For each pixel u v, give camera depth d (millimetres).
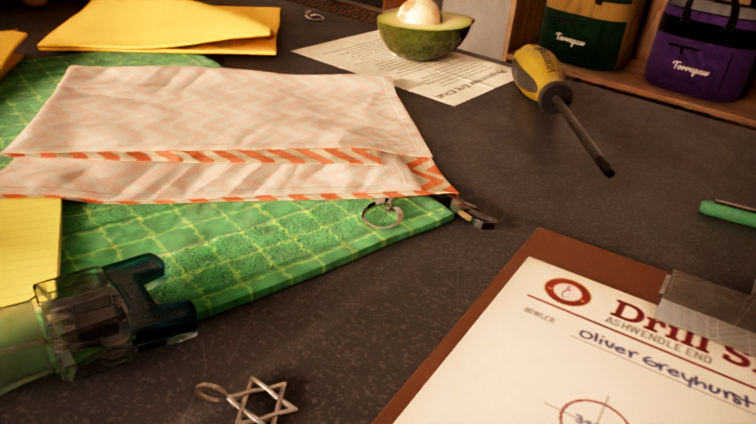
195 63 496
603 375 228
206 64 496
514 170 380
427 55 540
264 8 676
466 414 207
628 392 221
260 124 390
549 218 332
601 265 291
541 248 300
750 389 227
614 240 318
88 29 523
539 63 470
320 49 570
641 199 360
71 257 263
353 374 223
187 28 518
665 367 234
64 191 298
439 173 364
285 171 341
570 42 2083
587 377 226
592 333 248
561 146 418
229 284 255
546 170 384
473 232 314
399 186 335
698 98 1922
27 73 447
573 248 302
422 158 382
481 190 354
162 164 338
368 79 483
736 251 318
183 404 206
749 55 1811
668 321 256
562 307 261
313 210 312
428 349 238
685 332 253
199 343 231
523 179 370
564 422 207
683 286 262
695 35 1850
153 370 218
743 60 1818
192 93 427
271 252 277
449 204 337
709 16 1809
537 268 284
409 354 234
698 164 410
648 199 360
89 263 261
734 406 219
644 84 2005
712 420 213
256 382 211
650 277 286
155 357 223
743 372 235
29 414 198
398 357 233
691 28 1850
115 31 521
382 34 537
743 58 1815
